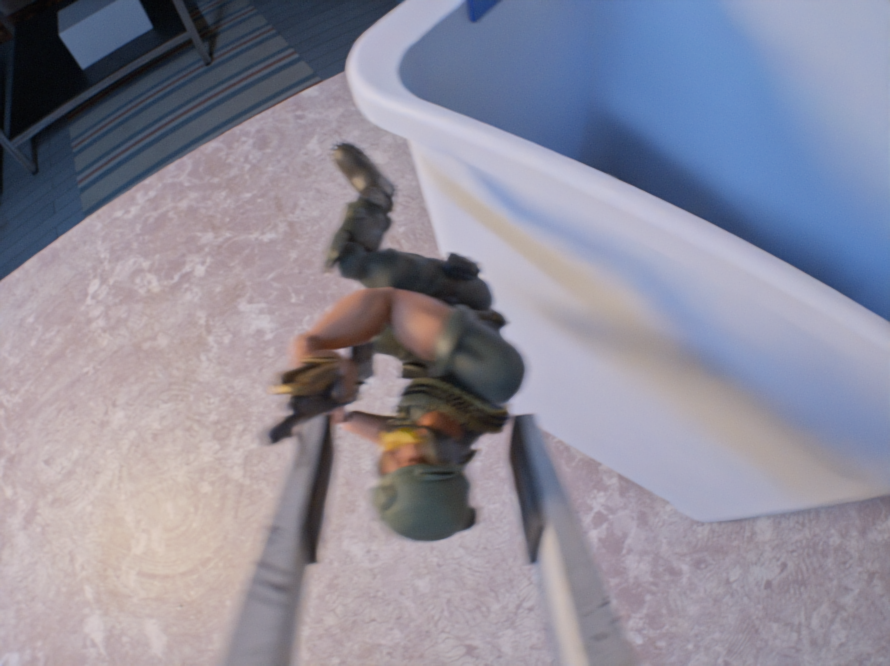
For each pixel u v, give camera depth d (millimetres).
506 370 106
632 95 376
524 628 379
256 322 527
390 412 472
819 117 293
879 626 338
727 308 160
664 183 422
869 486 186
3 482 463
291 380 83
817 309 127
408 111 170
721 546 391
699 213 422
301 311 528
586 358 261
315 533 90
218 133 1922
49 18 2328
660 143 394
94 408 497
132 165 1905
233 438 472
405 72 189
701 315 172
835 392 155
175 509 443
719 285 153
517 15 239
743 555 384
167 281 563
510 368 106
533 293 237
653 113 377
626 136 410
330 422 113
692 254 143
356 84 179
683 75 337
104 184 1877
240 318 531
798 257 386
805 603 357
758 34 280
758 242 403
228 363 508
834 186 321
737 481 275
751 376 182
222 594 405
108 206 633
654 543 399
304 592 87
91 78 1903
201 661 377
